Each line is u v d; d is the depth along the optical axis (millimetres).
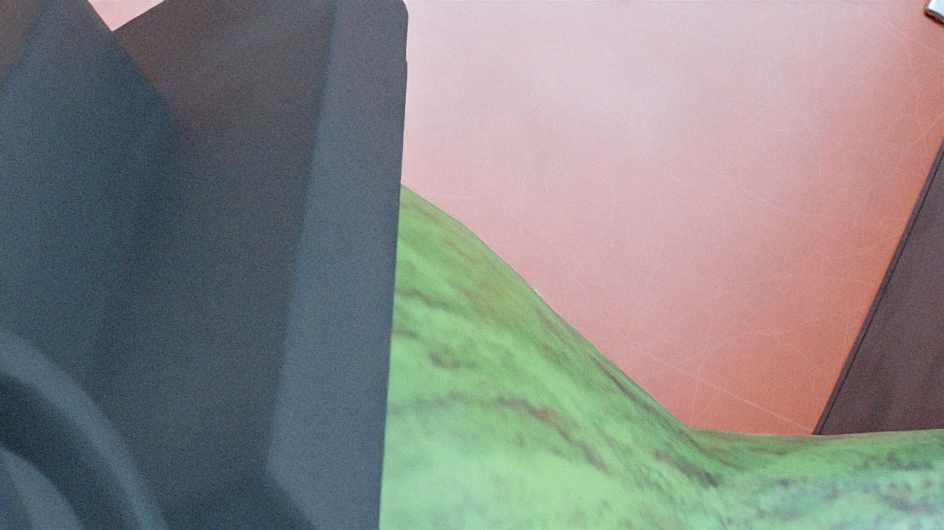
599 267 384
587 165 386
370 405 50
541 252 384
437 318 85
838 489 97
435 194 384
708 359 383
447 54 388
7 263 52
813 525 95
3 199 53
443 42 388
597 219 385
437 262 89
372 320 54
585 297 383
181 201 59
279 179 56
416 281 86
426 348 82
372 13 69
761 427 382
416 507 76
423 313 84
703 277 385
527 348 88
